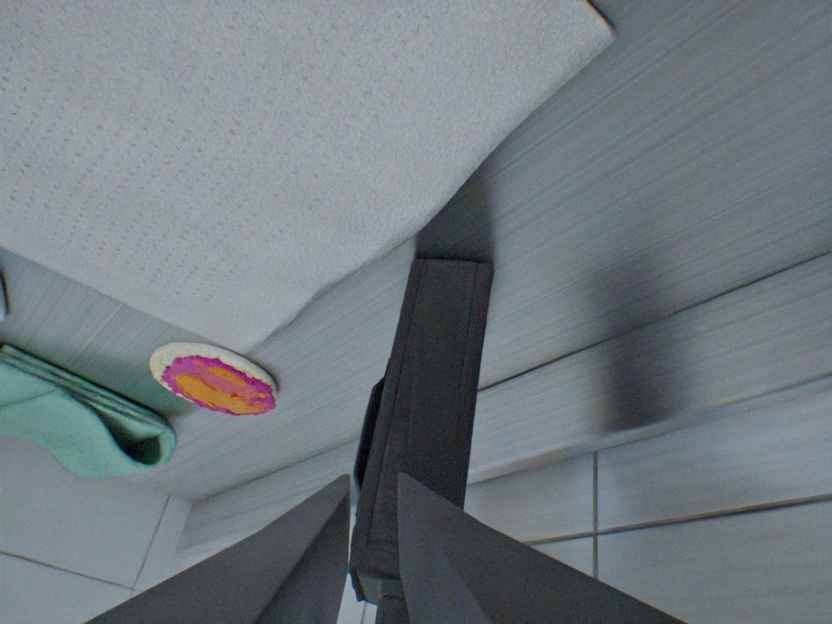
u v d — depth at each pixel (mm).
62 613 663
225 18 234
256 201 311
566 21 214
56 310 436
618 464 345
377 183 287
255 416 530
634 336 350
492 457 393
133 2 234
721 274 309
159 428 550
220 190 309
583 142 259
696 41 218
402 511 122
